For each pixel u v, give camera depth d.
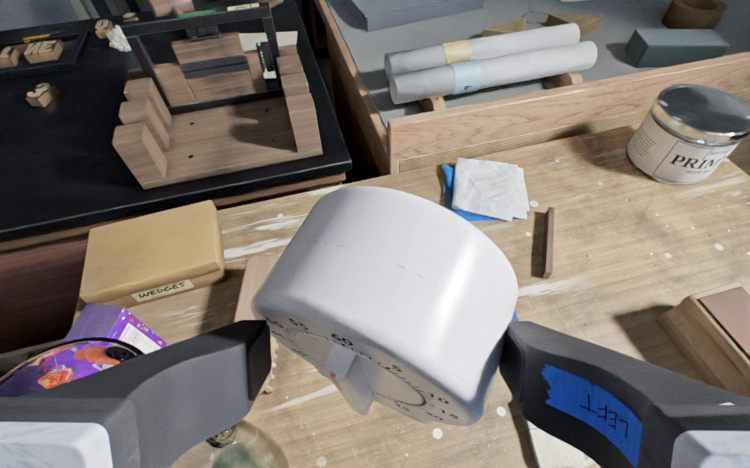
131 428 0.056
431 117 0.609
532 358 0.099
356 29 0.950
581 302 0.483
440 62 0.735
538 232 0.552
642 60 0.796
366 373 0.120
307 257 0.107
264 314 0.116
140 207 0.614
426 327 0.093
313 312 0.095
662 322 0.455
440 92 0.698
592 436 0.089
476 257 0.107
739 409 0.053
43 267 0.706
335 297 0.095
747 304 0.406
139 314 0.489
